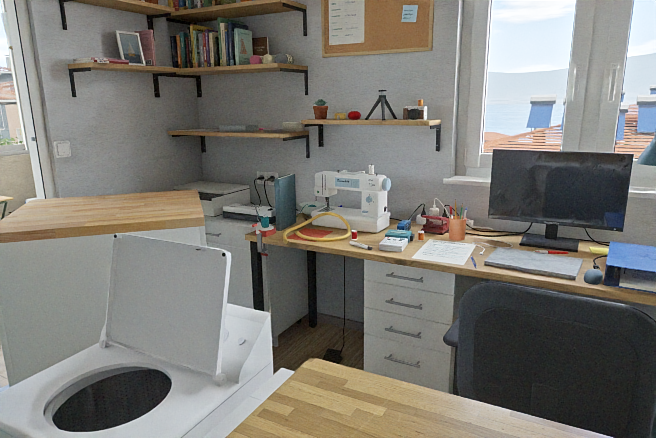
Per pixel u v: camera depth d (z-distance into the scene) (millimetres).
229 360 1219
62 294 1792
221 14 2748
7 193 4010
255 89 2910
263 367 1283
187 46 2800
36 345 1805
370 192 2290
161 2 2817
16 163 4047
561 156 2013
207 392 1157
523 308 1087
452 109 2368
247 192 2998
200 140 3214
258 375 1265
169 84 2934
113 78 2594
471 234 2274
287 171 2926
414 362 2073
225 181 3186
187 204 2114
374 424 685
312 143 2798
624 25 2010
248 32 2690
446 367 2003
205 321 1226
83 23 2413
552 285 1683
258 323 1272
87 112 2483
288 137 2610
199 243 1901
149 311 1316
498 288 1110
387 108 2530
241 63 2666
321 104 2580
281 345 2754
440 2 2286
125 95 2670
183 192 2398
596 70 2109
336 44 2577
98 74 2514
